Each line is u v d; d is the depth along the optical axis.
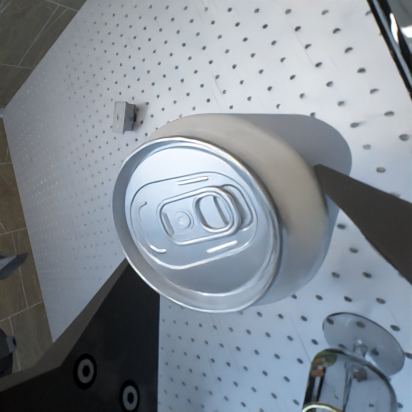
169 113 0.447
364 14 0.270
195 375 0.439
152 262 0.092
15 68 0.748
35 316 0.791
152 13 0.459
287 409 0.344
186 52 0.417
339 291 0.297
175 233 0.085
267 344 0.355
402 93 0.255
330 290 0.303
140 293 0.100
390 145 0.262
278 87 0.328
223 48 0.374
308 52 0.304
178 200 0.082
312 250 0.068
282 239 0.061
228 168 0.071
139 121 0.496
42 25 0.620
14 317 0.757
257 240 0.068
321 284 0.308
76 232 0.668
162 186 0.087
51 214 0.753
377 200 0.051
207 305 0.077
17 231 0.853
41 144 0.775
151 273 0.093
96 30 0.569
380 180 0.269
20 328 0.756
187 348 0.447
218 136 0.077
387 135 0.263
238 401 0.389
